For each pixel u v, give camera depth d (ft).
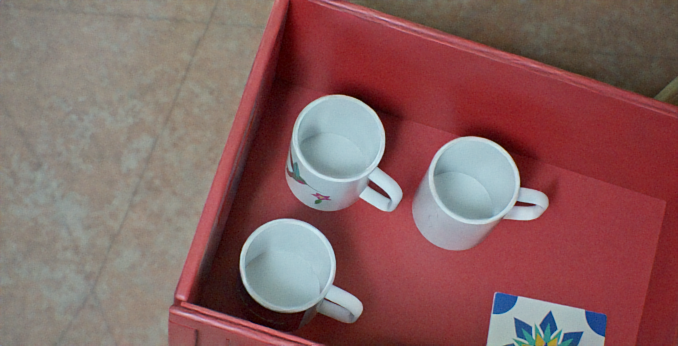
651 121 3.922
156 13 4.481
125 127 4.349
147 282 4.204
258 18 4.517
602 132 4.083
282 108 4.374
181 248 4.249
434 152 4.387
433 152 4.387
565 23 4.642
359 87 4.284
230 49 4.472
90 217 4.246
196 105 4.399
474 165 4.279
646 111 3.872
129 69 4.410
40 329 4.122
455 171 4.361
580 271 4.320
